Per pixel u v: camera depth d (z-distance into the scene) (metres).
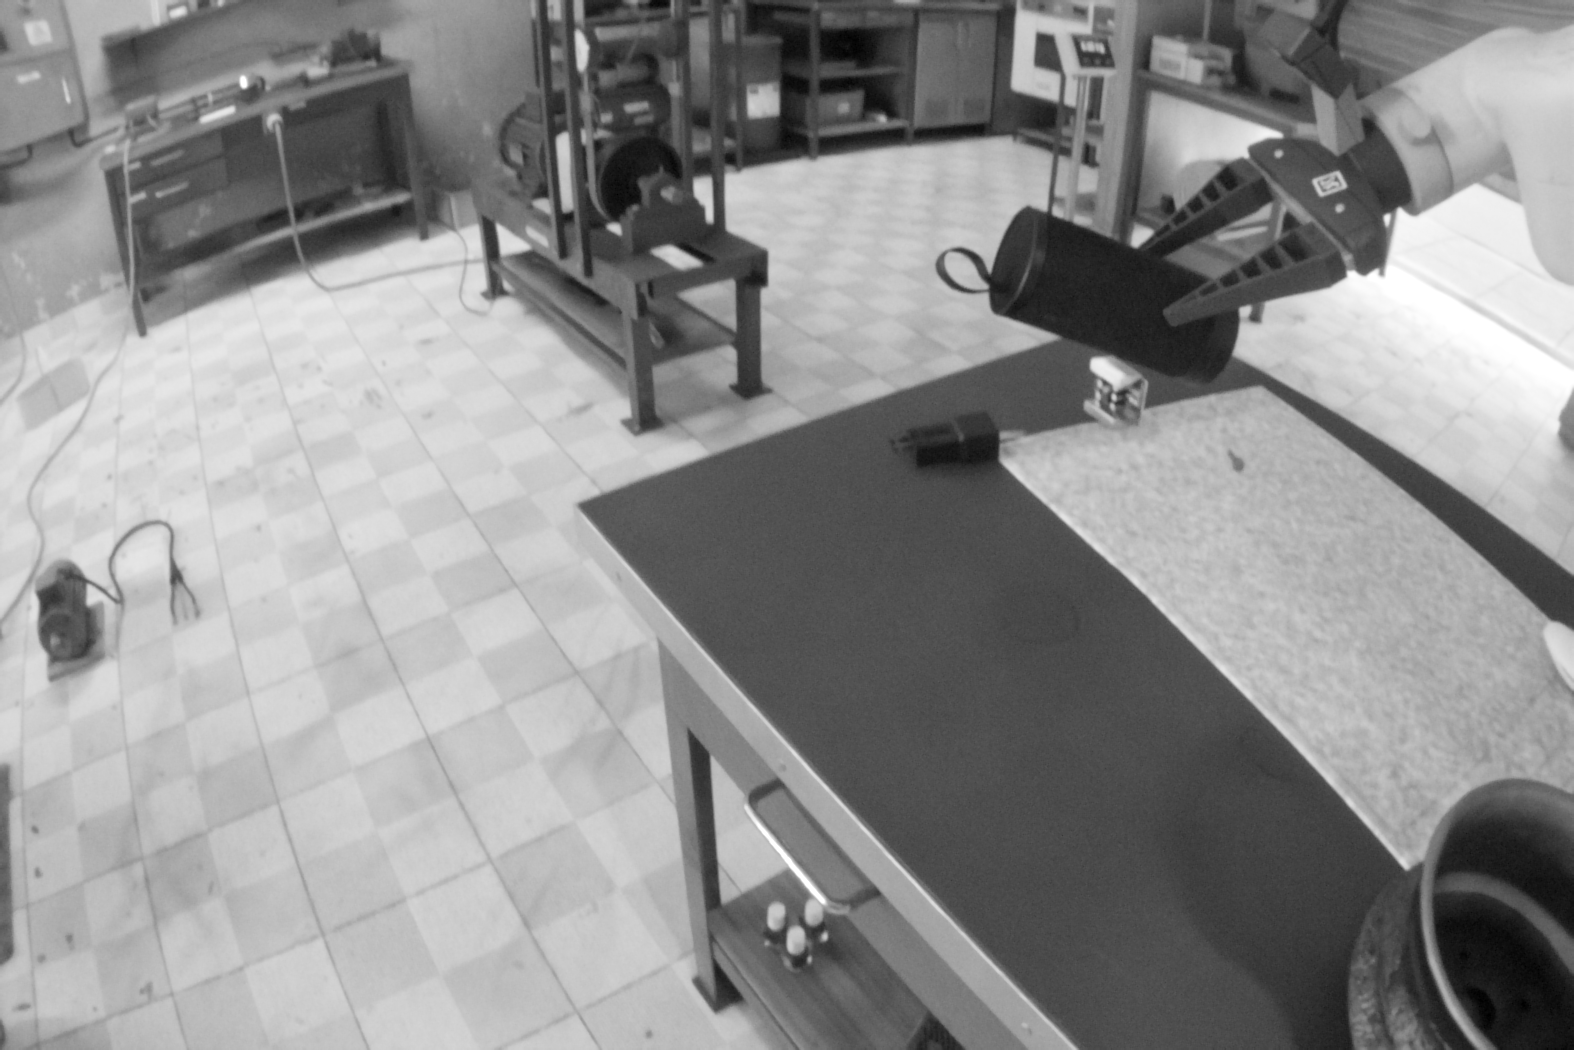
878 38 4.774
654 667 1.744
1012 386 0.913
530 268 2.991
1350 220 0.397
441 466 2.298
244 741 1.566
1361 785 0.505
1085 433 0.835
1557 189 0.322
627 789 1.519
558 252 2.415
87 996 1.086
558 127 2.545
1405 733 0.535
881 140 5.039
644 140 2.266
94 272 3.302
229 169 3.498
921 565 0.689
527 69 4.103
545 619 1.847
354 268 3.527
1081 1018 0.409
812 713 0.575
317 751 1.559
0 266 2.741
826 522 0.731
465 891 1.351
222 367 2.848
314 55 3.445
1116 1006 0.413
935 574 0.681
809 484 0.772
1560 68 0.289
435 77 3.862
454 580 1.942
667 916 1.331
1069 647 0.619
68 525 2.125
